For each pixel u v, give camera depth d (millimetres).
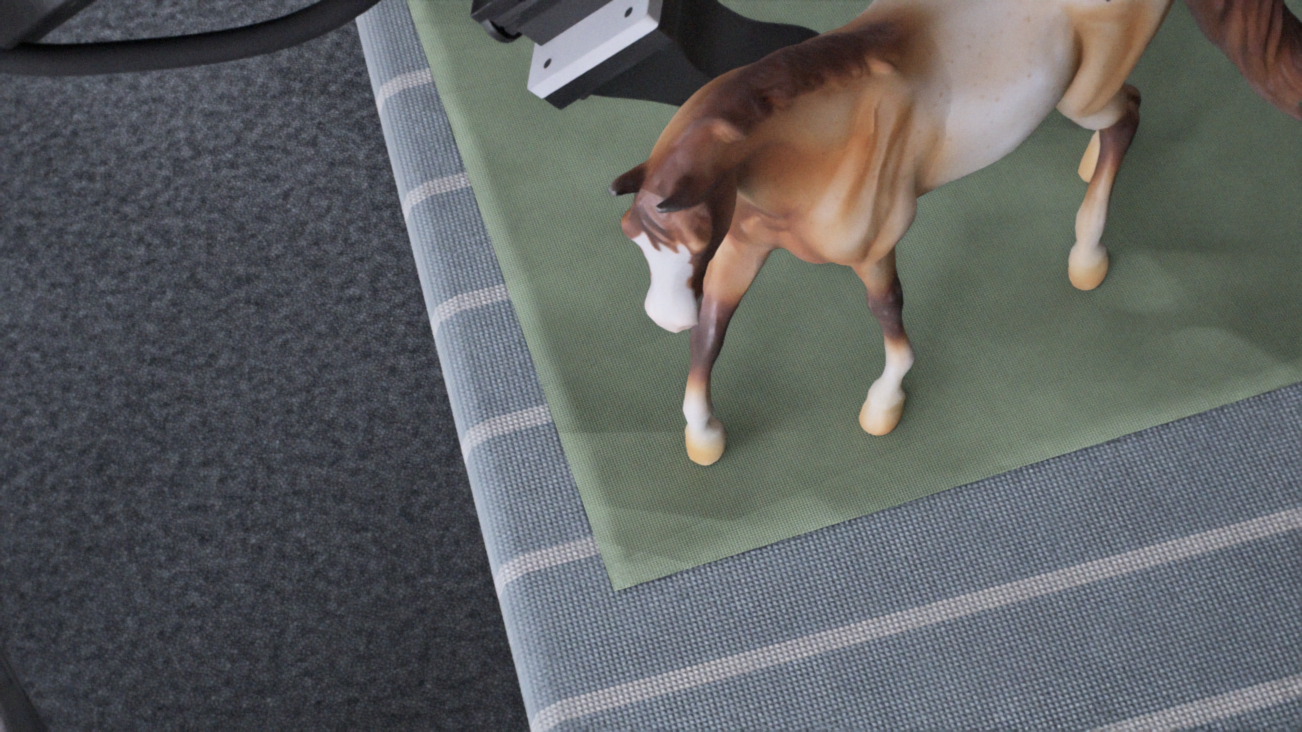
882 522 656
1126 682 621
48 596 1771
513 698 1686
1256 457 658
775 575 649
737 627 640
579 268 718
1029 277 702
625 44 599
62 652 1741
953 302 699
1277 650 622
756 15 775
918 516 656
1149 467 659
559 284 715
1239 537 644
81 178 2020
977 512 656
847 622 638
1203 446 662
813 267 711
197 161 2020
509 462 679
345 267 1936
